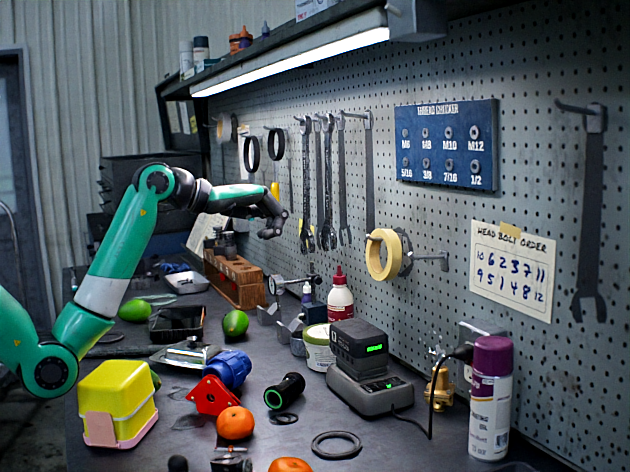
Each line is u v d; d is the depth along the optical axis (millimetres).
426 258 1069
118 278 968
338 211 1493
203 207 1043
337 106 1427
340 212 1483
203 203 1038
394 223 1245
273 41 1189
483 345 869
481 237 980
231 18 2338
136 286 2059
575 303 798
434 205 1101
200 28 2803
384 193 1269
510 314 933
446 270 1084
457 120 985
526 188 867
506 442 890
